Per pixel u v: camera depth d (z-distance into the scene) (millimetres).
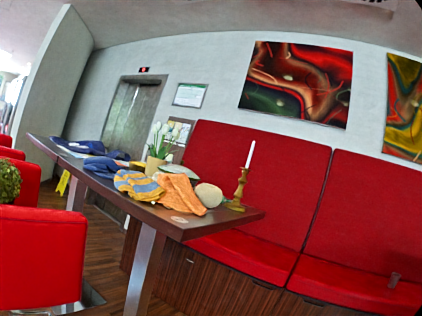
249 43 2281
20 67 6689
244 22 2166
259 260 1247
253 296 1256
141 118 3161
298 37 2010
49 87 2635
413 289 871
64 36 2465
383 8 1080
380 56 1557
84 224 420
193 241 1449
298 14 1716
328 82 1767
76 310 1051
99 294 1351
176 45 2816
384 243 1233
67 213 397
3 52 4664
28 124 2389
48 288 344
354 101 1676
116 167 769
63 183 3171
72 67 3098
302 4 1552
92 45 3569
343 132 1703
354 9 1298
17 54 4862
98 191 606
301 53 1924
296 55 1948
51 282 351
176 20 2459
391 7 1011
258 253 1371
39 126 2689
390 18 1138
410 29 1088
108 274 1677
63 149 966
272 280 1157
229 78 2333
